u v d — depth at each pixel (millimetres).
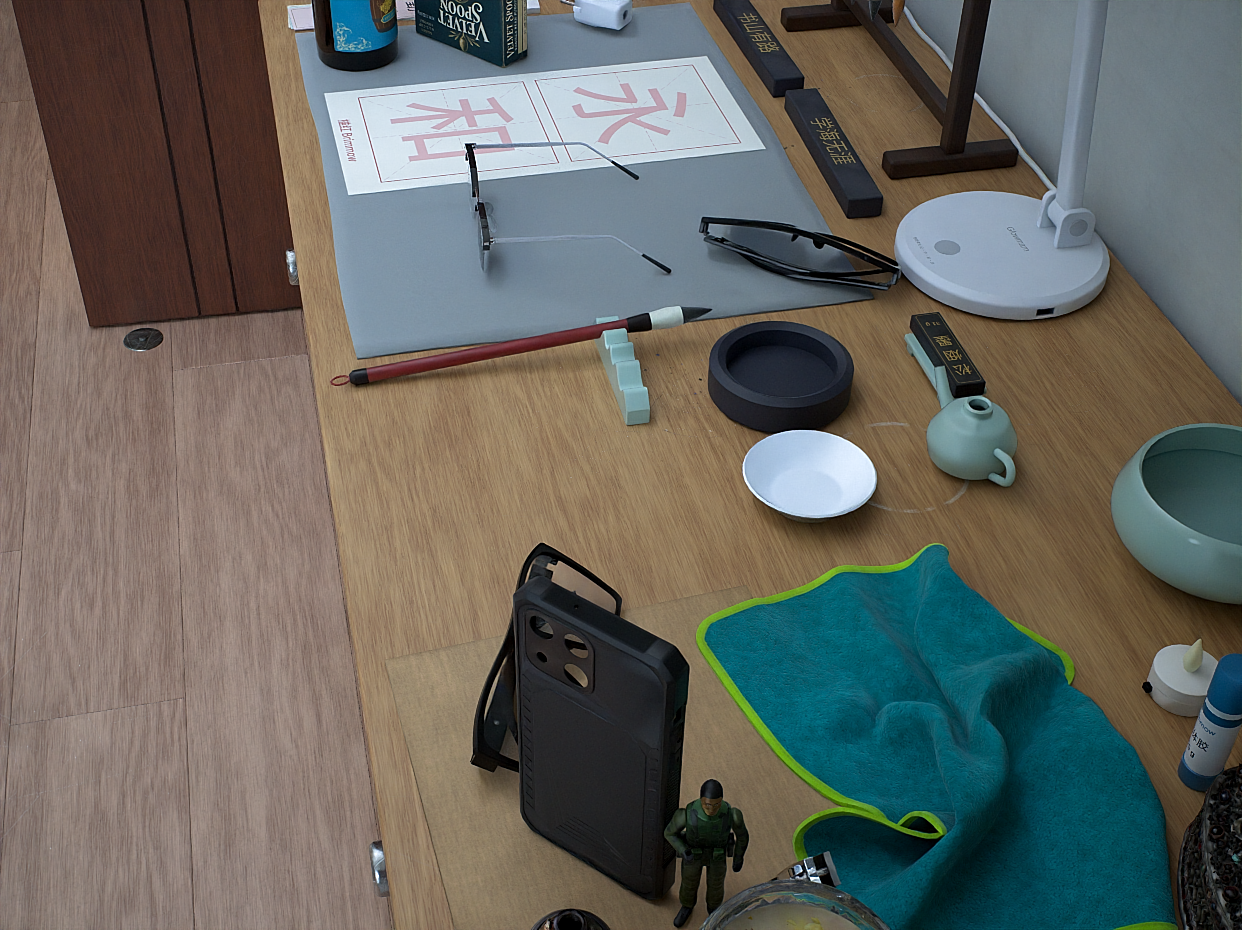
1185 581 897
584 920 668
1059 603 924
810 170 1291
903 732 829
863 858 778
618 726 693
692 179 1272
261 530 2051
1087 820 790
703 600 913
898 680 864
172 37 2108
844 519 974
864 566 934
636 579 931
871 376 1084
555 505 978
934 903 756
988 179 1287
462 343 1099
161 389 2268
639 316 1085
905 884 742
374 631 895
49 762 1761
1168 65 1138
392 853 783
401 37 1452
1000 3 1379
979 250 1170
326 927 1611
